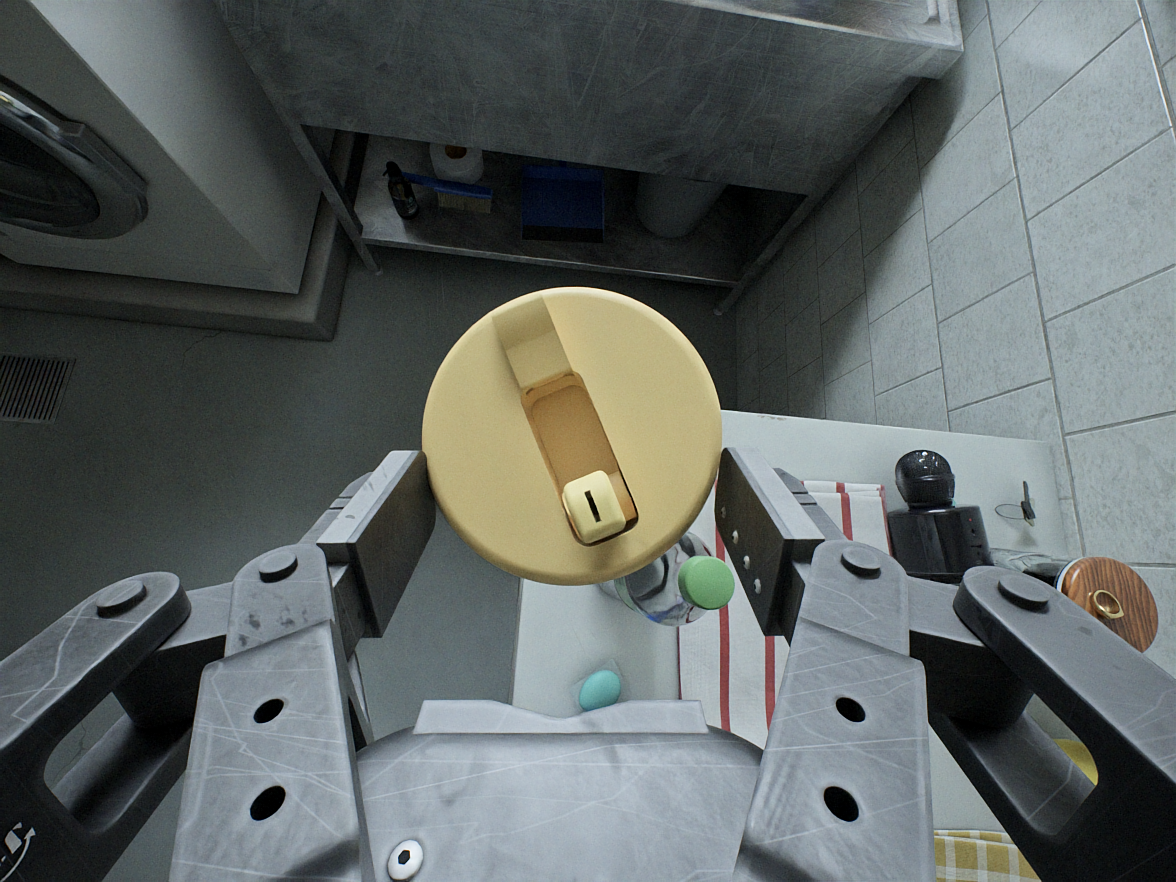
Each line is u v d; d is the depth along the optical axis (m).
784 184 1.004
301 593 0.065
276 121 1.133
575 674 0.465
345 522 0.082
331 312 1.400
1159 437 0.481
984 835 0.468
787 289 1.268
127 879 1.098
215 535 1.282
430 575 1.315
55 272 1.257
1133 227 0.518
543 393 0.123
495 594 1.322
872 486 0.541
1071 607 0.060
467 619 1.300
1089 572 0.415
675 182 1.174
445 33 0.752
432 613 1.294
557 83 0.820
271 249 1.159
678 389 0.108
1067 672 0.052
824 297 1.093
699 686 0.467
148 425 1.327
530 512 0.107
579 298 0.113
